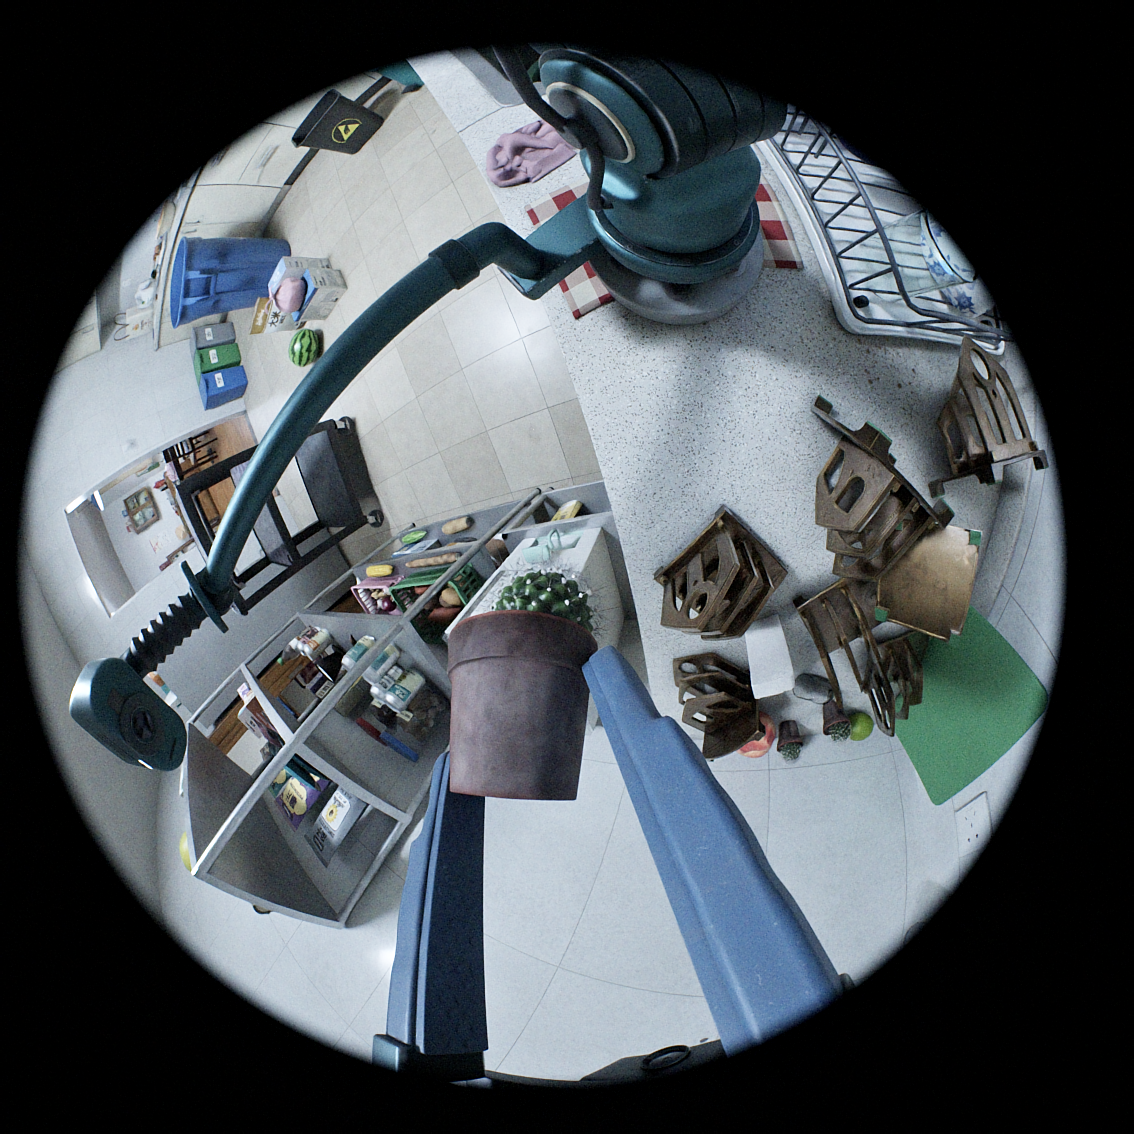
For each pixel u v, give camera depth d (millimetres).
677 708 491
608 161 51
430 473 1447
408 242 757
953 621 112
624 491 319
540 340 919
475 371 1069
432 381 1152
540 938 264
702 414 242
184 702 915
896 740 266
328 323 1098
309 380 116
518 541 929
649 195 60
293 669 1679
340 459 1396
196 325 957
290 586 1795
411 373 1158
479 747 67
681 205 61
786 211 82
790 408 200
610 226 108
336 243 775
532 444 1176
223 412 1588
